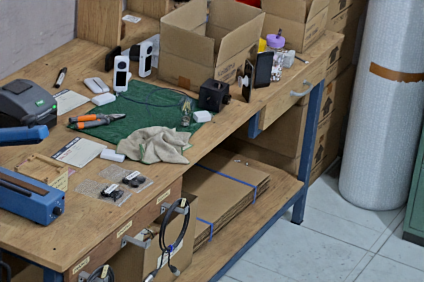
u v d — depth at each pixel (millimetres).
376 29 4772
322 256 4787
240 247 4424
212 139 3773
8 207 3288
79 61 4171
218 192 4599
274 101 4191
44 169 3366
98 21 4265
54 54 4201
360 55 4920
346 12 4925
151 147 3629
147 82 4079
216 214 4459
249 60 4187
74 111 3848
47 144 3647
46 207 3218
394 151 4972
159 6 4525
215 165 4775
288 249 4808
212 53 3937
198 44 3950
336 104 5192
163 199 3605
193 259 4318
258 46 4217
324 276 4667
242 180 4694
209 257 4339
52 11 4169
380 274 4716
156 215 3596
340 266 4738
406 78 4804
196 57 3983
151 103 3937
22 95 3651
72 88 3987
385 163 4998
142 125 3800
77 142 3670
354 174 5084
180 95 4007
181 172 3605
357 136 5010
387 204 5104
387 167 5007
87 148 3644
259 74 4090
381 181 5042
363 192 5088
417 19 4682
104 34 4275
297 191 4824
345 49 5102
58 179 3354
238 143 5078
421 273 4749
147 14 4567
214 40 4307
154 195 3482
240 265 4678
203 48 3947
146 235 4170
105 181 3491
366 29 4842
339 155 5515
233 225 4540
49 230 3243
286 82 4182
